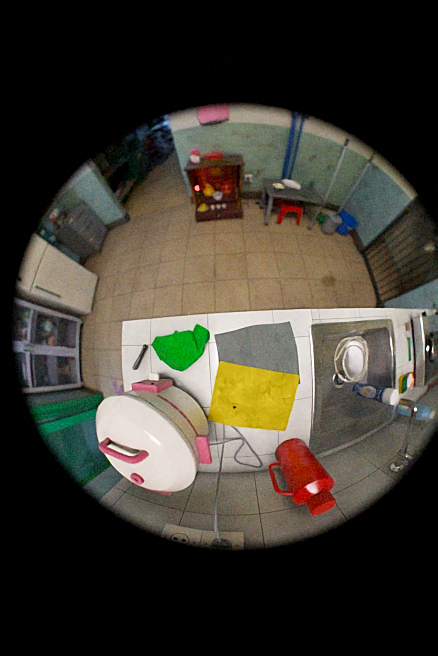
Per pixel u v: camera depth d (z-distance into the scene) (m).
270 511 0.178
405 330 0.453
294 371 0.433
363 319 0.461
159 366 0.436
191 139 0.612
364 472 0.201
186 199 1.564
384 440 0.292
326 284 1.336
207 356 0.443
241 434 0.398
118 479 0.217
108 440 0.171
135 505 0.136
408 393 0.397
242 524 0.140
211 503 0.218
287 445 0.364
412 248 0.971
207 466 0.376
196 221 1.453
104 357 1.215
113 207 1.161
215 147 0.759
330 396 0.575
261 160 0.942
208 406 0.417
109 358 1.215
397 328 0.454
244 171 1.105
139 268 1.375
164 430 0.207
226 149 0.797
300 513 0.148
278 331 0.453
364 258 1.376
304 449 0.322
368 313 0.465
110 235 1.502
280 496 0.232
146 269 1.370
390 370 0.434
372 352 0.562
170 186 1.661
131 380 0.427
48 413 0.376
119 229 1.512
